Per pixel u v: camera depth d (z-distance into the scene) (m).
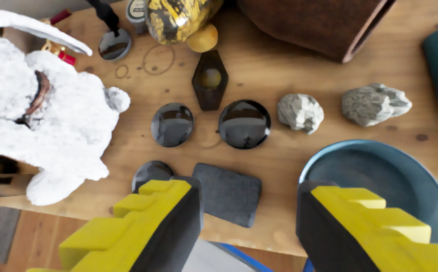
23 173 0.362
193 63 0.318
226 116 0.258
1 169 0.341
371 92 0.196
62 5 0.454
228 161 0.262
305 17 0.194
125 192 0.293
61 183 0.268
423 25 0.238
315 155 0.187
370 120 0.204
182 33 0.227
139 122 0.318
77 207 0.310
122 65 0.361
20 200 0.347
